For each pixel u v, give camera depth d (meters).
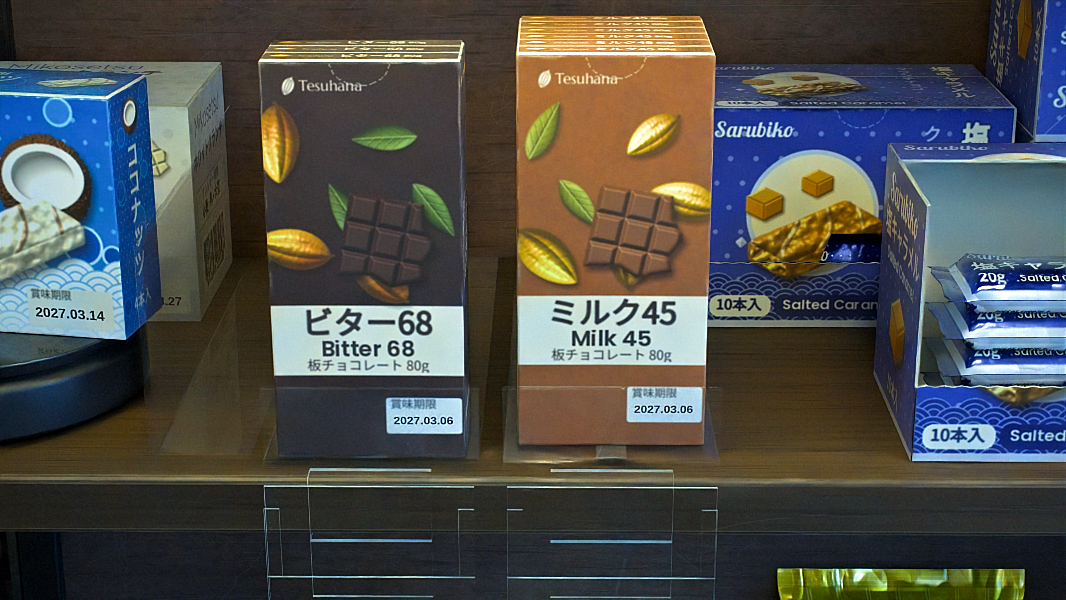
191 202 0.897
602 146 0.726
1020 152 0.798
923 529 0.752
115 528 0.757
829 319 0.906
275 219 0.725
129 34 0.989
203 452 0.772
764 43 0.986
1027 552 1.081
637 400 0.760
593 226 0.737
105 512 0.754
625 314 0.749
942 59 0.988
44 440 0.783
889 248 0.810
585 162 0.729
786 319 0.906
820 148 0.878
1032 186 0.819
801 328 0.907
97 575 1.093
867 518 0.751
